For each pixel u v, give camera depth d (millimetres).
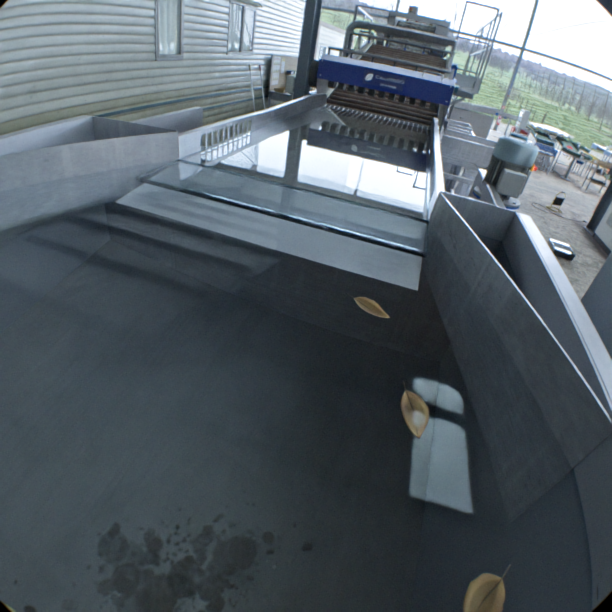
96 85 3497
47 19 2656
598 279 1340
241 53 6059
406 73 2442
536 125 10409
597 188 9731
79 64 3197
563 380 475
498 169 1353
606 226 5467
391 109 2897
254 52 6499
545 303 654
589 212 7238
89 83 3400
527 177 1344
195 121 1804
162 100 4587
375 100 2979
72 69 3145
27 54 2635
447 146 3460
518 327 593
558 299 609
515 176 1283
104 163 1011
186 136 1182
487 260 715
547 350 516
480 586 313
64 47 2964
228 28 5410
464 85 5096
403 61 2837
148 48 3993
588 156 9432
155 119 1510
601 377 443
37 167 880
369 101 2992
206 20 4824
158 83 4385
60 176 937
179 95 4875
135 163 1081
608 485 357
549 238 5392
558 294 613
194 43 4767
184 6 4293
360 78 2510
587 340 508
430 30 5089
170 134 1116
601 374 448
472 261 774
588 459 408
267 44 6889
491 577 320
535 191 7734
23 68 2657
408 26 5147
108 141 986
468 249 798
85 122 1165
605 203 5861
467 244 805
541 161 11408
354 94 3076
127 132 1179
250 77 6586
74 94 3275
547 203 7092
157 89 4408
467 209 993
